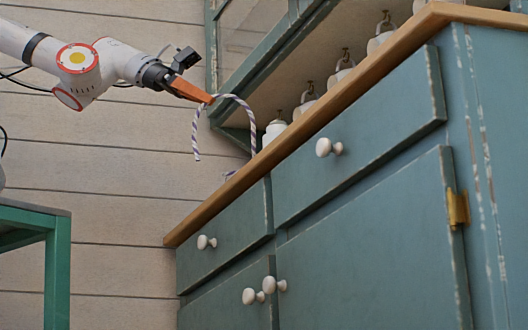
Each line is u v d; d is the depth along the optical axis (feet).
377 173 4.840
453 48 4.300
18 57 6.662
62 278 5.982
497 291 3.847
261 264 5.935
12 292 7.319
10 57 8.088
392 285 4.433
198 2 8.877
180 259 7.478
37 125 7.921
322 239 5.178
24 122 7.896
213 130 8.396
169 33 8.652
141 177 8.022
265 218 5.962
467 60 4.271
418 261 4.247
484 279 3.885
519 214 4.027
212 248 6.810
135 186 7.974
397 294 4.381
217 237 6.738
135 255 7.737
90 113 8.109
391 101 4.641
